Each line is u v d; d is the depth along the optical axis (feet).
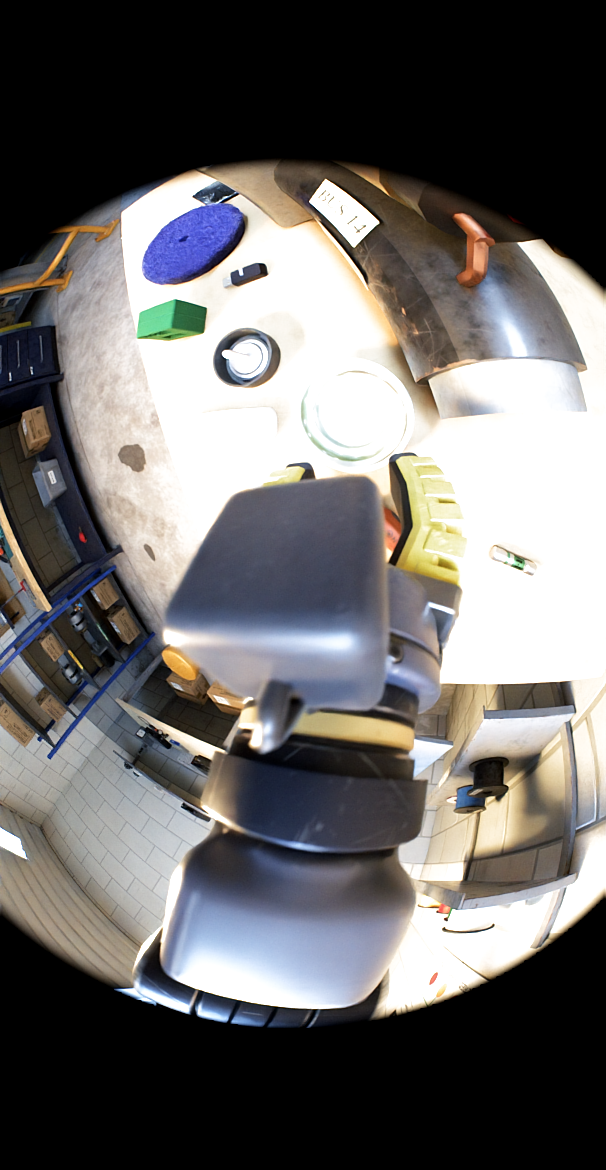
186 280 0.429
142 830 4.712
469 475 0.612
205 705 8.527
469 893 0.500
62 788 5.575
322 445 0.686
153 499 5.450
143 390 3.867
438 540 0.219
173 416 0.813
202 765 5.607
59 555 6.816
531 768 1.196
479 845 1.436
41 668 6.051
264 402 0.698
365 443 0.654
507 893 0.311
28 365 2.756
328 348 0.539
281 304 0.475
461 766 1.506
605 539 0.460
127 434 4.615
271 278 0.414
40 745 5.371
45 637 5.607
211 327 0.565
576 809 0.468
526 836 0.796
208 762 5.664
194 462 0.908
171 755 6.949
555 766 0.883
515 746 1.180
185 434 0.847
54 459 5.087
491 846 1.195
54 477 5.207
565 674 0.784
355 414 0.615
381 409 0.582
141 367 3.543
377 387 0.545
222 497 0.959
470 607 0.840
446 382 0.306
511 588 0.733
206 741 7.263
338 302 0.434
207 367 0.665
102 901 2.274
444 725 5.865
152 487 5.256
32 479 5.451
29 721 4.577
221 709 7.520
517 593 0.731
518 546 0.650
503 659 0.894
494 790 1.183
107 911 2.007
